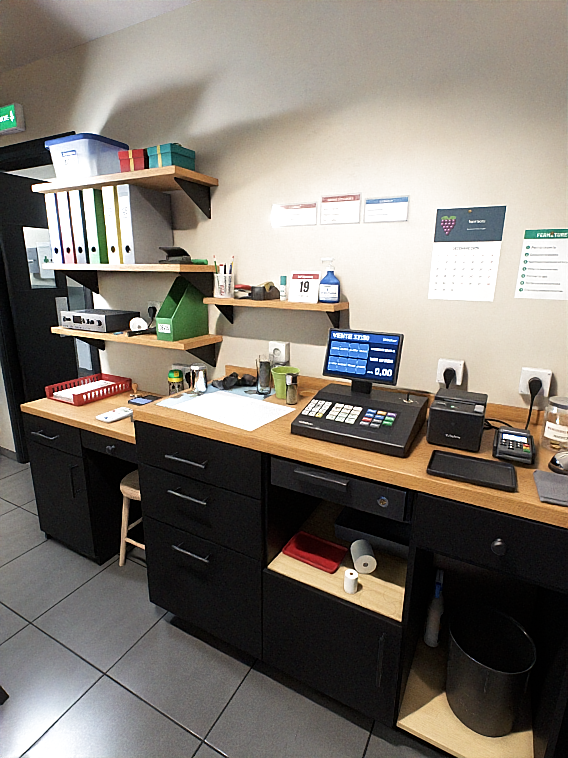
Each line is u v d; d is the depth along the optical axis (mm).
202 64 1679
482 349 1413
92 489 1935
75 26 1812
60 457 1957
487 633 1344
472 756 1154
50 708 1379
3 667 1517
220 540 1408
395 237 1468
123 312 2049
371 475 1078
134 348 2241
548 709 1069
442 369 1446
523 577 968
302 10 1450
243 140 1666
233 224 1774
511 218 1291
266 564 1357
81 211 1827
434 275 1432
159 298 2073
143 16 1734
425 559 1362
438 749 1263
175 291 1849
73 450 1891
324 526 1573
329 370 1404
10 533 2277
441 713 1265
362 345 1359
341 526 1478
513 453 1060
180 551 1456
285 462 1212
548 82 1177
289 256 1682
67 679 1476
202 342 1808
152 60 1788
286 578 1311
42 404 2032
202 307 1887
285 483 1229
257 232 1727
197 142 1770
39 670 1508
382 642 1127
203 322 1908
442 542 1025
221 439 1303
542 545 914
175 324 1747
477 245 1350
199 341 1789
